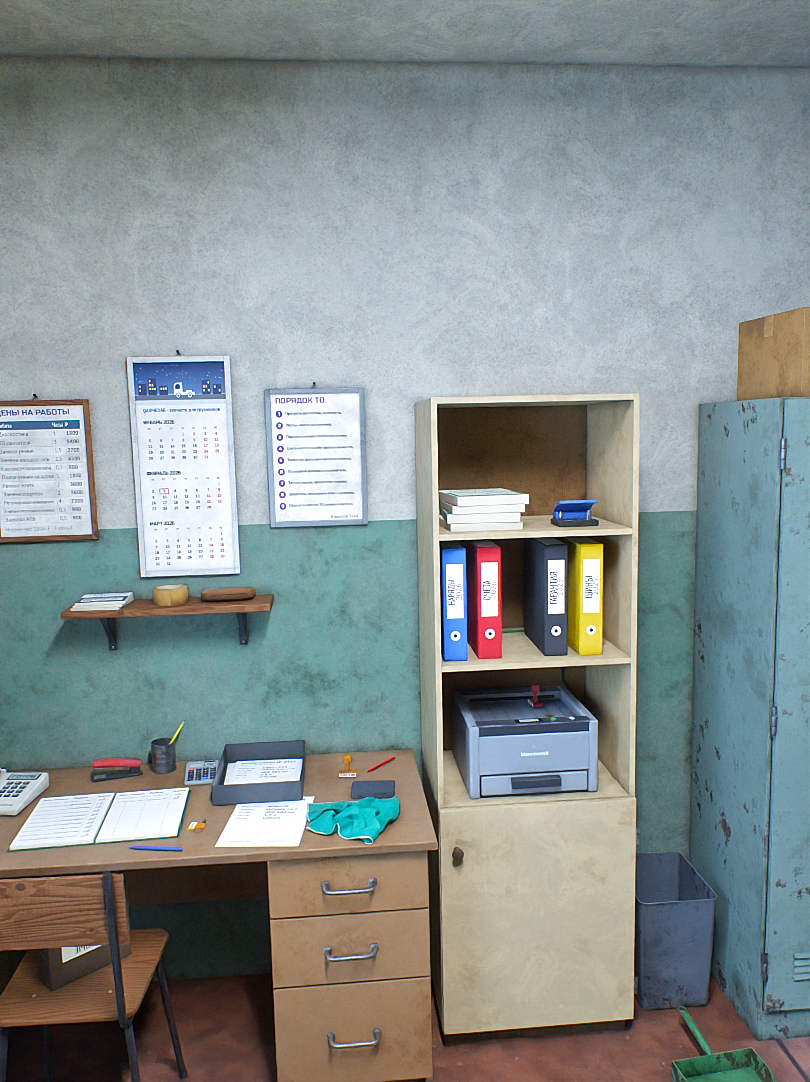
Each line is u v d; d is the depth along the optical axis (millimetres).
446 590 2377
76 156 2507
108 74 2486
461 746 2587
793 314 2370
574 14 2284
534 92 2599
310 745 2801
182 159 2534
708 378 2762
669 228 2689
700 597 2805
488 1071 2424
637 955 2666
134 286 2568
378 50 2472
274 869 2182
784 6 2266
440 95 2576
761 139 2679
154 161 2528
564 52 2513
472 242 2640
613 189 2658
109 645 2691
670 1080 2375
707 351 2750
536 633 2533
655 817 2944
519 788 2429
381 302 2639
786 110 2674
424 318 2657
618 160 2648
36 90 2474
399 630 2778
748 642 2490
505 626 2801
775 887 2440
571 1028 2571
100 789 2559
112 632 2687
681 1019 2618
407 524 2735
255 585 2717
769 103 2667
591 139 2632
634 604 2385
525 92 2597
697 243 2703
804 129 2687
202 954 2860
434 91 2573
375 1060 2277
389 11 2245
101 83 2487
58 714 2713
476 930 2448
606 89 2617
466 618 2393
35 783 2511
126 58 2485
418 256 2631
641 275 2700
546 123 2614
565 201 2649
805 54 2564
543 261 2667
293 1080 2263
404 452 2705
